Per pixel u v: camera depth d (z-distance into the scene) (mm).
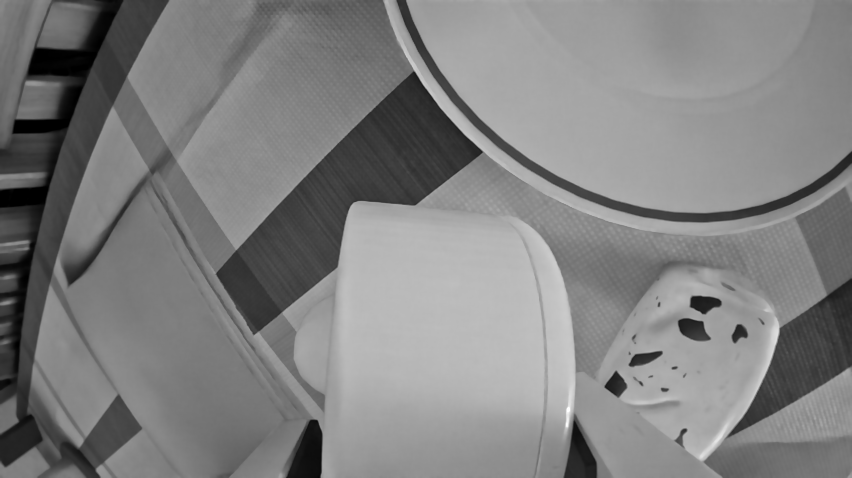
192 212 244
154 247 264
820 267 135
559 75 148
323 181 205
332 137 196
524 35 148
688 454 60
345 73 185
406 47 156
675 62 132
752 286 149
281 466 82
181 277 261
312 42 185
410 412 71
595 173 149
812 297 139
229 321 257
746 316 132
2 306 477
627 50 137
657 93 138
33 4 208
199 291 258
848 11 96
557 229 173
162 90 227
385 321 76
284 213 219
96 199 284
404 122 182
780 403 155
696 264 156
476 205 182
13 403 800
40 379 499
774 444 161
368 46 177
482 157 175
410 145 184
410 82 176
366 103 186
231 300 254
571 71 146
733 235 147
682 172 139
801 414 152
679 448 62
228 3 194
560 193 153
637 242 163
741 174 130
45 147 330
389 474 70
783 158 122
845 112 107
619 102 143
